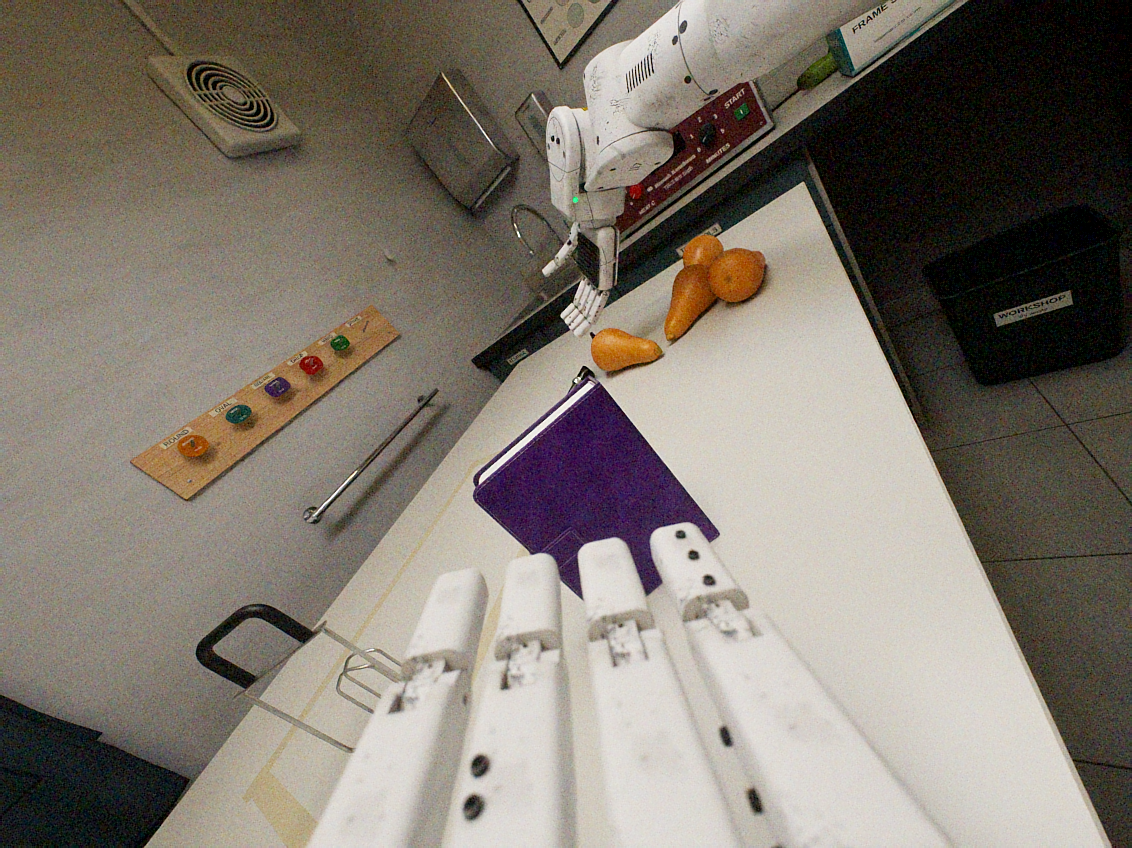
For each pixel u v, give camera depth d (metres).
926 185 1.220
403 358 1.299
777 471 0.289
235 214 1.072
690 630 0.076
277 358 1.034
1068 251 0.980
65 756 0.588
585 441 0.238
